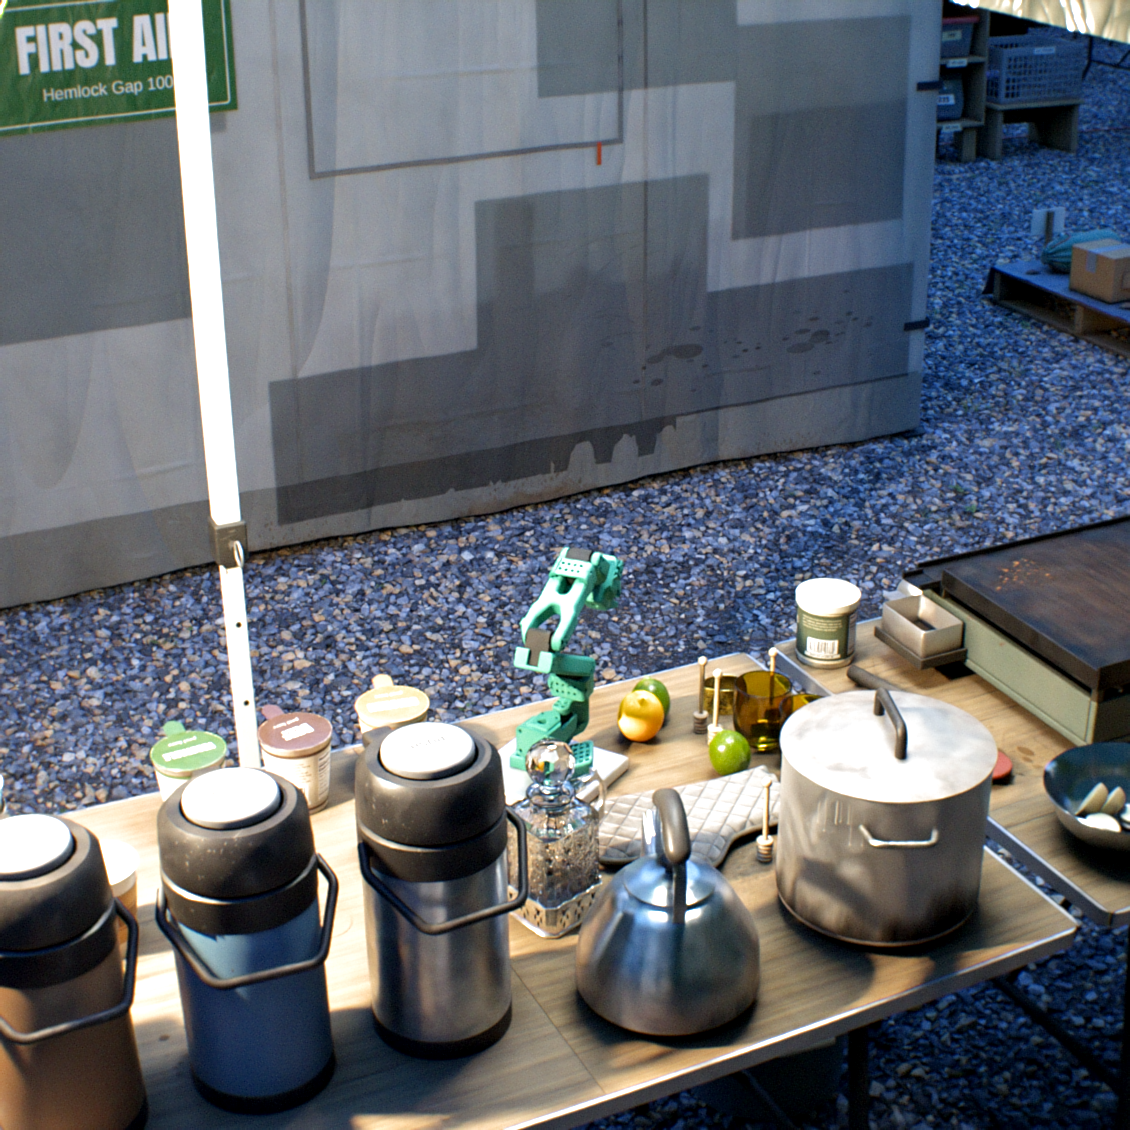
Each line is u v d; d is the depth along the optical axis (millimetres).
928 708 1997
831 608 2500
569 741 2287
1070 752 2187
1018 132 10050
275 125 4244
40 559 4402
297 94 4236
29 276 4127
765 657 4177
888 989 1874
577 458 4993
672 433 5105
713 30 4681
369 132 4357
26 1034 1523
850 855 1876
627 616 4394
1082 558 2587
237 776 1659
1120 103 11062
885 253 5205
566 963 1928
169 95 4105
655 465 5122
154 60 4059
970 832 1889
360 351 4568
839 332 5238
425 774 1676
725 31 4696
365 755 1718
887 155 5083
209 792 1633
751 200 4926
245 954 1625
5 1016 1553
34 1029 1556
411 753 1696
